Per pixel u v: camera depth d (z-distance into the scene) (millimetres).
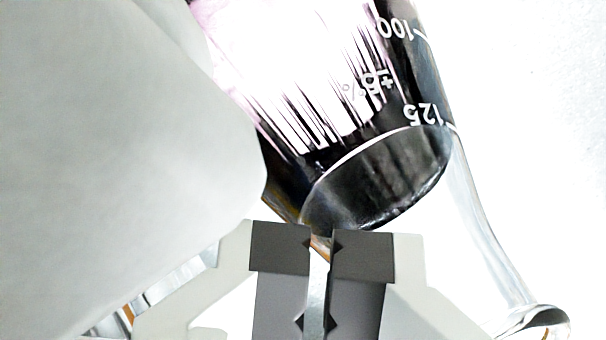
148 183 114
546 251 2901
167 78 110
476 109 2396
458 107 2367
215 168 118
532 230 2806
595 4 2323
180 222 120
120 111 107
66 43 100
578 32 2362
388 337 261
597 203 2845
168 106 111
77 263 118
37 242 113
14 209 109
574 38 2369
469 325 250
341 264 262
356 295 260
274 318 263
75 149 107
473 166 2527
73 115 104
